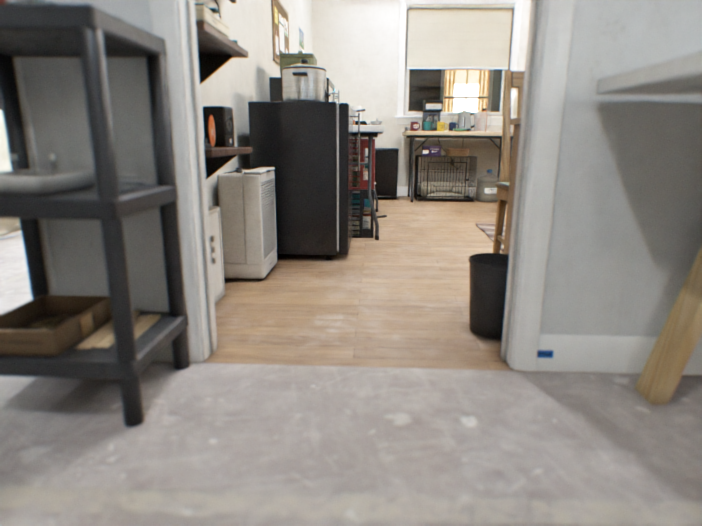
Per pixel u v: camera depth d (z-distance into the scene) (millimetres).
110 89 1323
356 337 1692
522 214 1382
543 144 1300
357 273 2497
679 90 1131
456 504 917
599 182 1329
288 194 2655
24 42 1083
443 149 5754
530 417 1208
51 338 1130
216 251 2033
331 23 5514
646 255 1372
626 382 1387
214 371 1433
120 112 1337
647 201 1336
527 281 1393
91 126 992
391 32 5511
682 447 1095
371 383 1370
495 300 1642
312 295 2141
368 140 3174
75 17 941
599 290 1402
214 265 2011
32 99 1338
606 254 1376
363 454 1062
